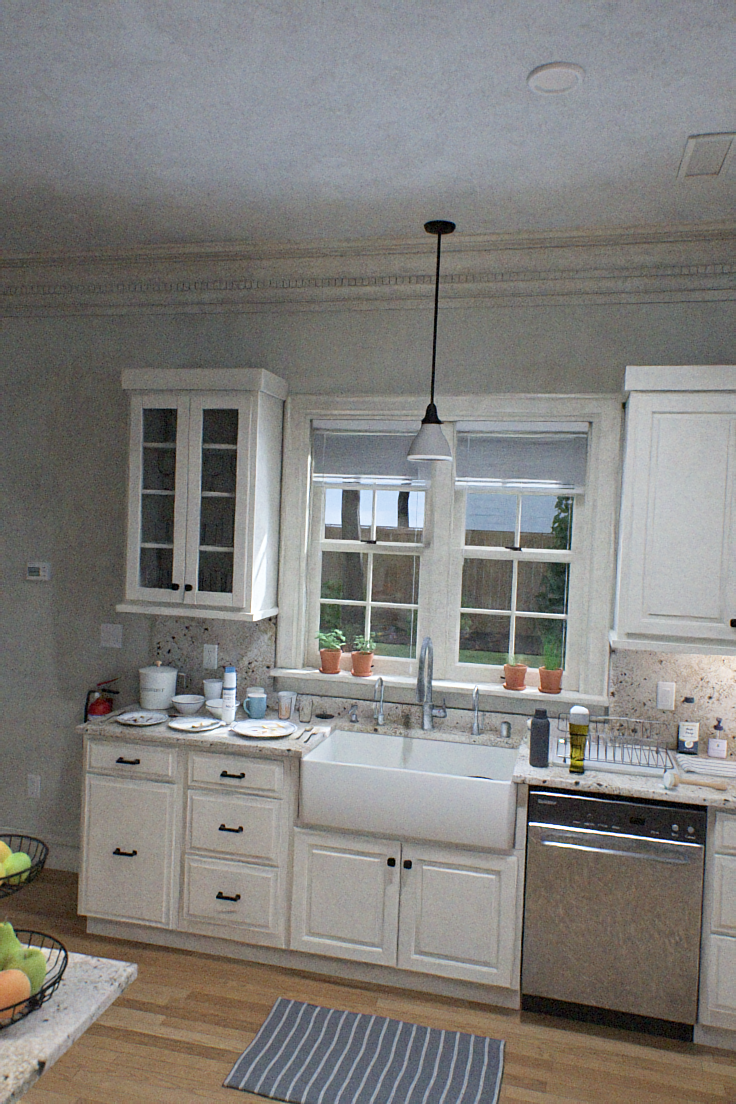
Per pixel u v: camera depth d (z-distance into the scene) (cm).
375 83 227.8
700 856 290.9
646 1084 280.5
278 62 219.4
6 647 430.3
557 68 215.2
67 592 420.8
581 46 207.1
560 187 292.2
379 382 378.6
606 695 356.3
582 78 219.6
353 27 202.7
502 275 358.7
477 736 357.5
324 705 387.3
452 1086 274.0
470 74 221.5
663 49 207.4
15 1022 145.9
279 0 193.5
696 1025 303.6
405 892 318.4
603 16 195.0
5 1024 148.9
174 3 196.5
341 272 374.7
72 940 356.8
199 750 339.9
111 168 291.8
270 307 388.6
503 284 360.7
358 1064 282.8
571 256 348.1
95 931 362.4
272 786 330.4
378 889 321.7
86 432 415.5
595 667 357.9
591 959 300.9
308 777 324.2
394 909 319.7
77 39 213.3
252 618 360.5
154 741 340.7
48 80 234.3
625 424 343.3
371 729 367.4
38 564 421.6
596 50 208.6
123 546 412.5
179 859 343.5
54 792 425.9
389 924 320.3
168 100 242.1
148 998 316.8
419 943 318.2
